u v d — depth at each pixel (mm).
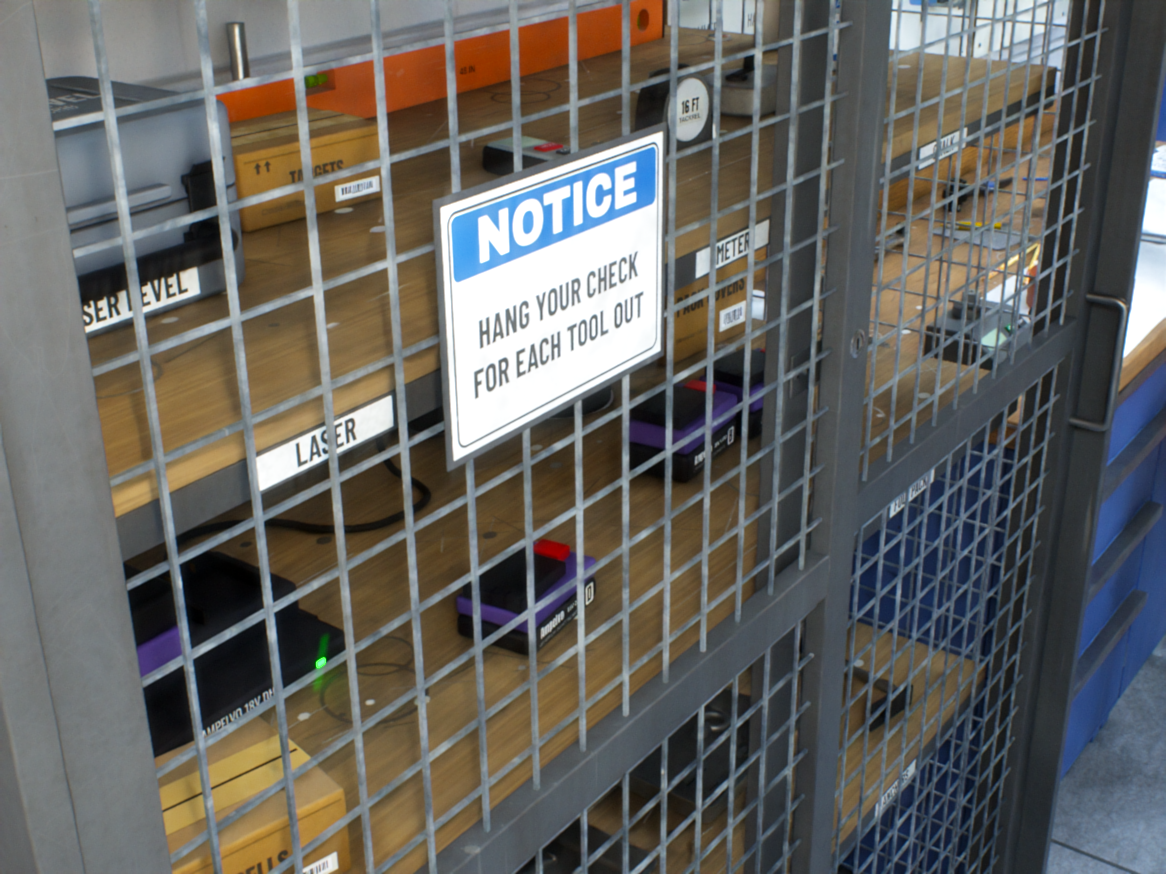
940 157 1476
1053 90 1692
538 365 846
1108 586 2550
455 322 776
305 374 866
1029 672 1955
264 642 1268
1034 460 1877
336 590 1390
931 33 2813
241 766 1033
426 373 915
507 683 1247
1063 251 1762
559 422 1735
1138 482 2546
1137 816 2650
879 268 1277
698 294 982
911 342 2235
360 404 873
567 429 1716
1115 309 1767
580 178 835
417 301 980
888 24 1088
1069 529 1901
